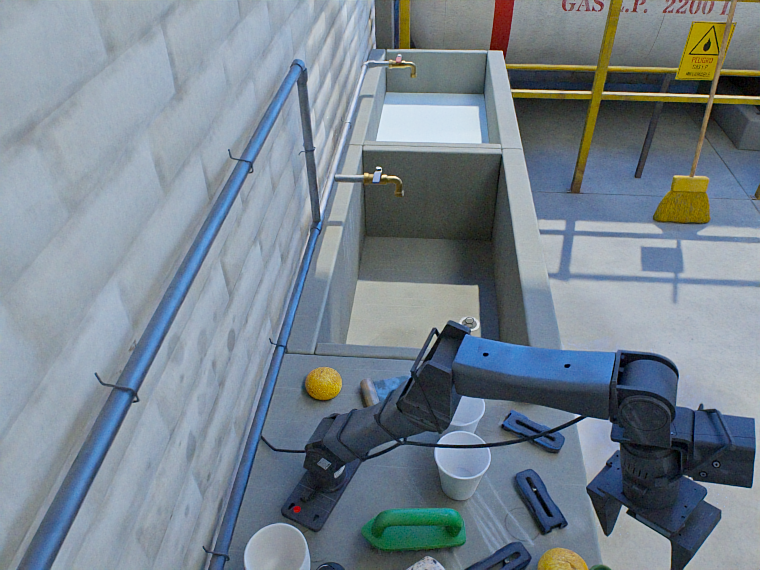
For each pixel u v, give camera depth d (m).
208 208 0.830
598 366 0.604
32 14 0.442
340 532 0.935
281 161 1.194
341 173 1.796
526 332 1.282
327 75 1.677
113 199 0.568
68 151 0.491
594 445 1.992
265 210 1.098
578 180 3.152
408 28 2.713
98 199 0.549
